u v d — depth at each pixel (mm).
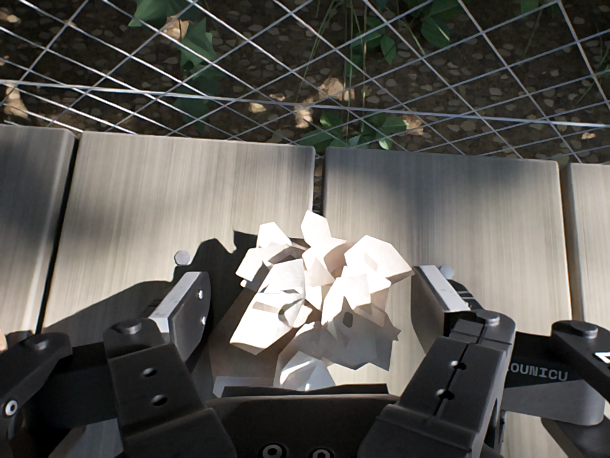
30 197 164
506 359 83
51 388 93
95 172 169
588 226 169
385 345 130
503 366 79
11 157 168
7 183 166
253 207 167
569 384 91
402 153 173
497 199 170
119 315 156
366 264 138
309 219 143
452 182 171
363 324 130
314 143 1016
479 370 72
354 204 168
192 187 168
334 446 65
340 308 132
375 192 169
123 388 71
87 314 156
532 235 167
